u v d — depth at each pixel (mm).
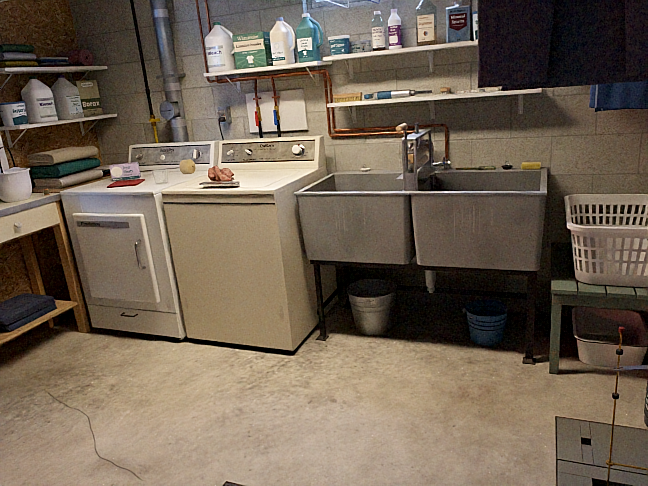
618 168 2687
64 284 3672
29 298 3181
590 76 1372
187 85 3479
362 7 2913
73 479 2069
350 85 3072
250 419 2341
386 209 2562
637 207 2709
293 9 3060
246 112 3378
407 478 1919
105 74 3698
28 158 3280
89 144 3830
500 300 3132
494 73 1406
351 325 3139
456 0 2728
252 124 3365
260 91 3296
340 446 2117
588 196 2726
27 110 3243
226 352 2953
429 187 2787
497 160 2895
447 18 2660
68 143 3662
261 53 3020
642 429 2064
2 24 3192
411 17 2835
